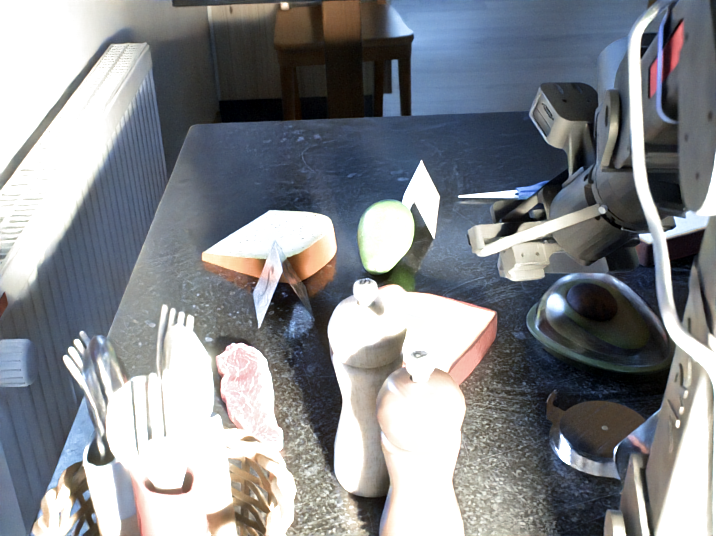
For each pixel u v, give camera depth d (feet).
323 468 2.325
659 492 1.450
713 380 1.153
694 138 1.037
